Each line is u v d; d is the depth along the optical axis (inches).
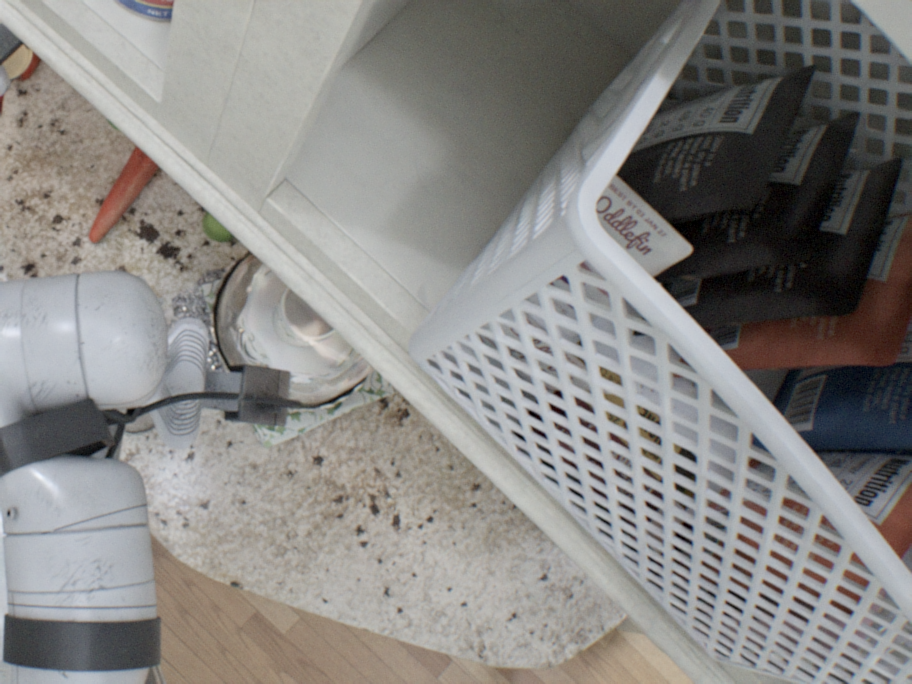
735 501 9.81
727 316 14.07
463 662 62.20
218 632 63.95
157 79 19.64
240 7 13.75
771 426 7.91
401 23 20.35
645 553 13.60
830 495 7.52
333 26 12.08
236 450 35.47
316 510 34.39
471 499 34.39
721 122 13.77
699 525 11.15
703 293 14.86
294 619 64.27
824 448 13.34
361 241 18.05
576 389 11.98
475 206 18.39
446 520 34.06
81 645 11.93
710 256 13.71
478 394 15.32
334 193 18.50
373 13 17.95
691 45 10.00
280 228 19.02
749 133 13.02
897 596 7.04
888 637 7.92
